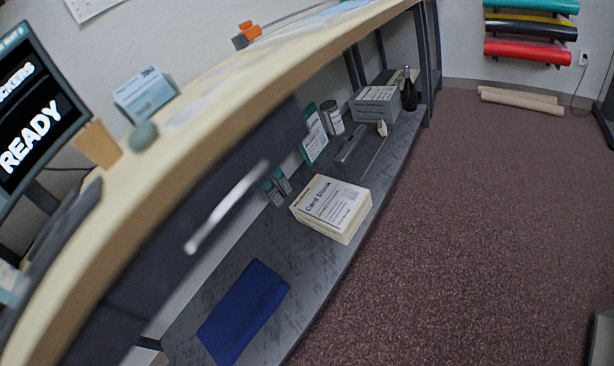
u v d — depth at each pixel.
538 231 0.677
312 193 0.934
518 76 1.188
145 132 0.270
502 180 0.922
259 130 0.344
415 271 0.826
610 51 0.536
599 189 0.593
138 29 0.517
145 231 0.196
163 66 0.631
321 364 0.686
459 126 1.299
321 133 1.240
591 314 0.350
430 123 1.422
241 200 0.348
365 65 1.696
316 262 0.815
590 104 0.854
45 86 0.262
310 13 1.092
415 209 1.029
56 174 0.424
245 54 0.632
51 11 0.275
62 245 0.178
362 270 0.919
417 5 0.847
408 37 1.560
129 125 0.595
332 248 0.834
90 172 0.464
